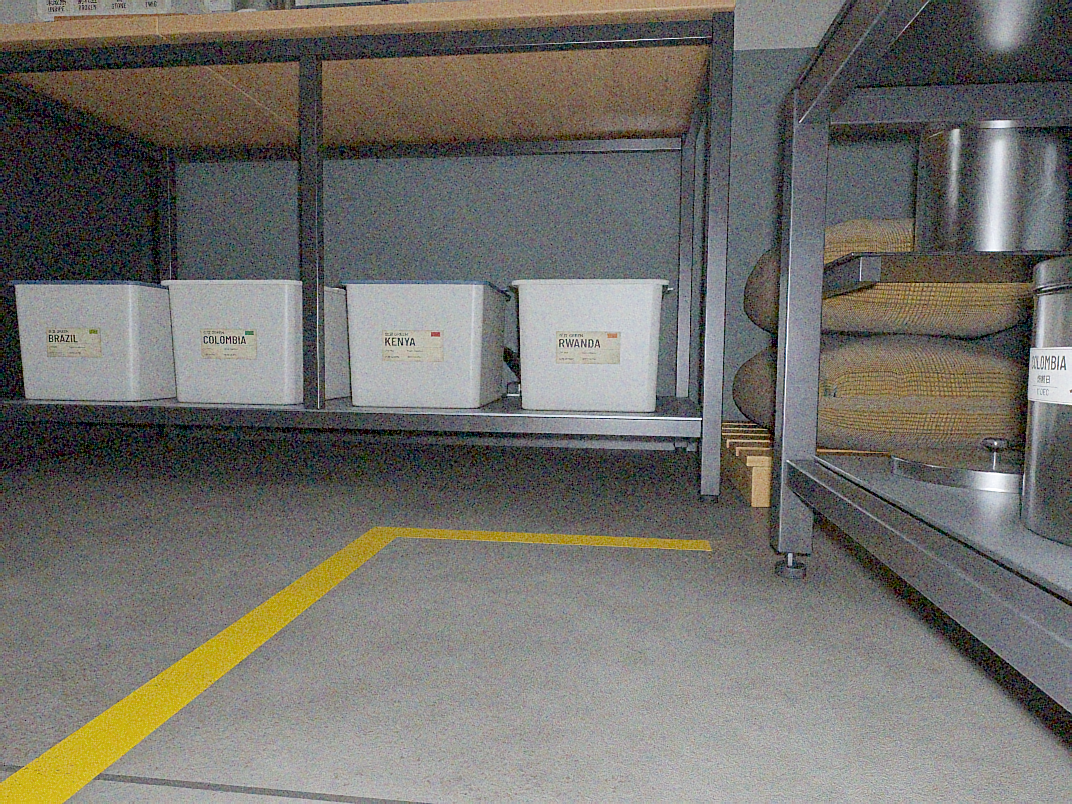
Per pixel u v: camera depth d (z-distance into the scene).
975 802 0.413
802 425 0.812
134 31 1.297
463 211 1.968
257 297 1.396
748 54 1.848
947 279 1.067
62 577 0.802
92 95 1.610
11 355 1.559
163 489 1.315
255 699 0.526
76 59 1.335
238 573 0.823
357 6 1.244
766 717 0.508
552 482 1.433
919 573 0.444
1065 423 0.429
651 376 1.319
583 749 0.464
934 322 1.212
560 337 1.332
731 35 1.185
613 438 1.957
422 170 1.974
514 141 1.922
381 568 0.849
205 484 1.369
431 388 1.374
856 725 0.499
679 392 1.874
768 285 1.330
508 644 0.631
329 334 1.564
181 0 2.027
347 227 2.012
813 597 0.764
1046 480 0.444
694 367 1.919
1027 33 0.652
